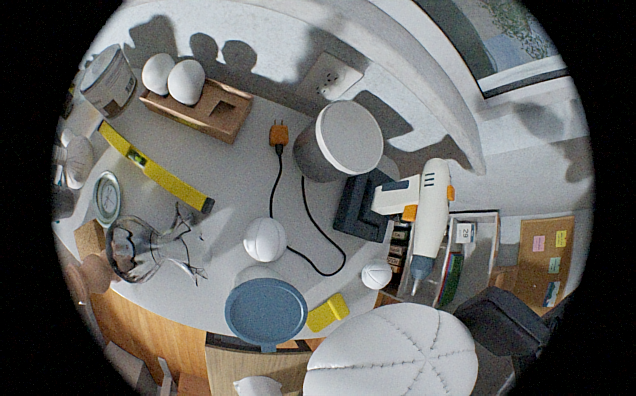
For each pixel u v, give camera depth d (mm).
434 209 188
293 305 202
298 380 377
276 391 281
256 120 277
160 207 189
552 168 137
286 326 192
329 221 326
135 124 160
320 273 302
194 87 155
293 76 246
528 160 192
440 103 175
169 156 201
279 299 195
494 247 510
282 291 198
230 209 248
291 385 359
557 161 107
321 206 321
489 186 404
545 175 177
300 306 206
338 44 171
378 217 315
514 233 549
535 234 390
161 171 162
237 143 260
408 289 975
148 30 78
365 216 301
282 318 192
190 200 182
